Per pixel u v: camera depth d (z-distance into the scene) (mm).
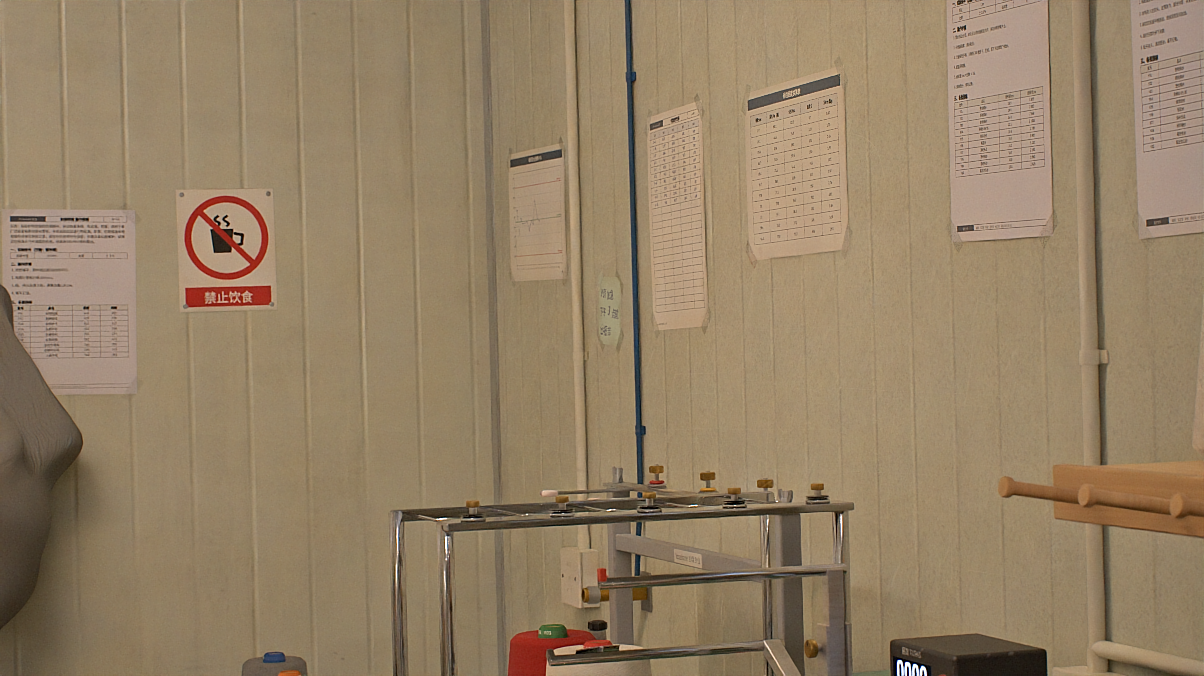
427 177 4080
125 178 3917
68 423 3751
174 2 3944
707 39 3164
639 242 3428
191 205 3948
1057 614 2337
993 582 2458
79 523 3889
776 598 2481
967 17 2478
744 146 3052
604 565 3609
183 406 3944
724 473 3145
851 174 2754
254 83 3986
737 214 3080
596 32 3581
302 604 4005
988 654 1935
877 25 2680
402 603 2352
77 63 3893
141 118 3925
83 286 3892
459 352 4095
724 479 3145
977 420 2482
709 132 3166
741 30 3052
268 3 3994
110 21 3910
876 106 2688
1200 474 1674
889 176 2661
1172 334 2133
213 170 3963
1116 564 2232
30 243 3866
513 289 4013
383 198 4055
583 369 3664
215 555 3959
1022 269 2385
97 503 3898
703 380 3207
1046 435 2350
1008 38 2398
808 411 2885
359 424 4039
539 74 3848
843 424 2792
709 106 3163
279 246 3997
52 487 3775
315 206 4017
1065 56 2295
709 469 3195
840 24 2772
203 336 3955
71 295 3886
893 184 2652
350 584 4032
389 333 4056
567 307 3744
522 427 3986
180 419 3942
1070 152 2291
